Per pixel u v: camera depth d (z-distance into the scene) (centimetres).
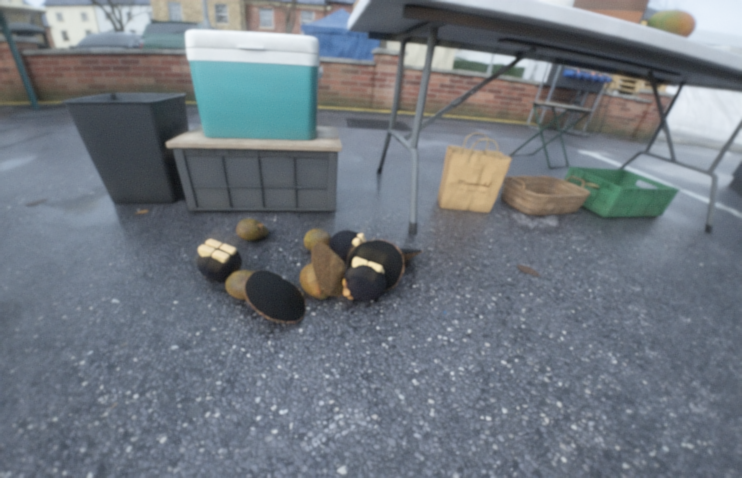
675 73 108.6
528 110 409.0
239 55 79.9
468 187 115.2
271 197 102.7
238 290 61.3
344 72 349.9
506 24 69.0
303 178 100.3
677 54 73.9
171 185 102.3
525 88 389.8
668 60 78.7
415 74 362.2
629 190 121.5
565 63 130.8
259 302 57.4
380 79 355.4
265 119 91.8
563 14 63.7
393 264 72.1
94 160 91.9
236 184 98.0
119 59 303.9
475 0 60.2
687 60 79.2
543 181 141.8
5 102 304.6
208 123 89.9
